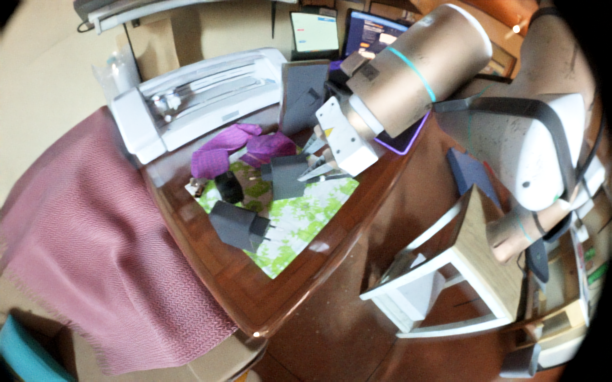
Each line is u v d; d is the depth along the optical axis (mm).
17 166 206
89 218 305
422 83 147
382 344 731
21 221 170
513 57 1341
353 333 783
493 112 89
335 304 884
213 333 296
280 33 823
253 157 411
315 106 455
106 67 341
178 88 451
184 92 473
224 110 467
